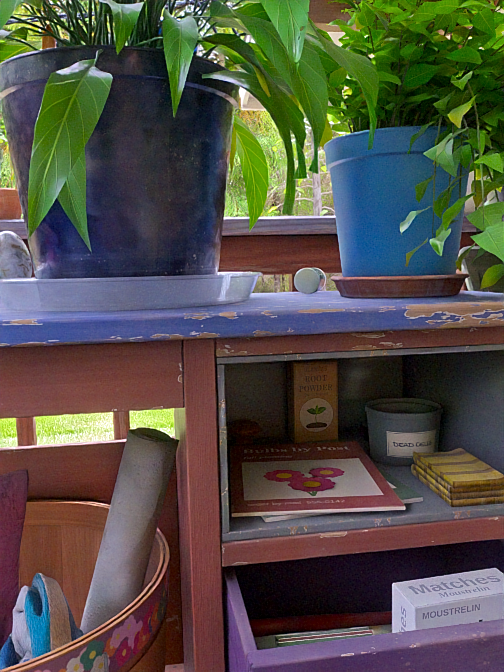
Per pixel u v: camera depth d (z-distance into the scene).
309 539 0.579
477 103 0.634
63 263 0.611
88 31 0.625
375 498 0.620
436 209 0.590
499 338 0.589
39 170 0.444
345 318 0.544
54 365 0.530
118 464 0.847
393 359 0.899
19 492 0.667
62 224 0.600
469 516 0.606
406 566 0.771
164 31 0.483
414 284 0.660
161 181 0.596
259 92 0.566
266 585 0.744
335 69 0.747
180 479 0.721
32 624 0.580
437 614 0.557
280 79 0.769
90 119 0.460
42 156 0.443
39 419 6.777
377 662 0.447
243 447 0.806
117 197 0.587
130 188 0.587
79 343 0.511
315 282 0.811
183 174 0.607
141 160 0.584
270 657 0.441
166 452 0.662
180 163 0.603
